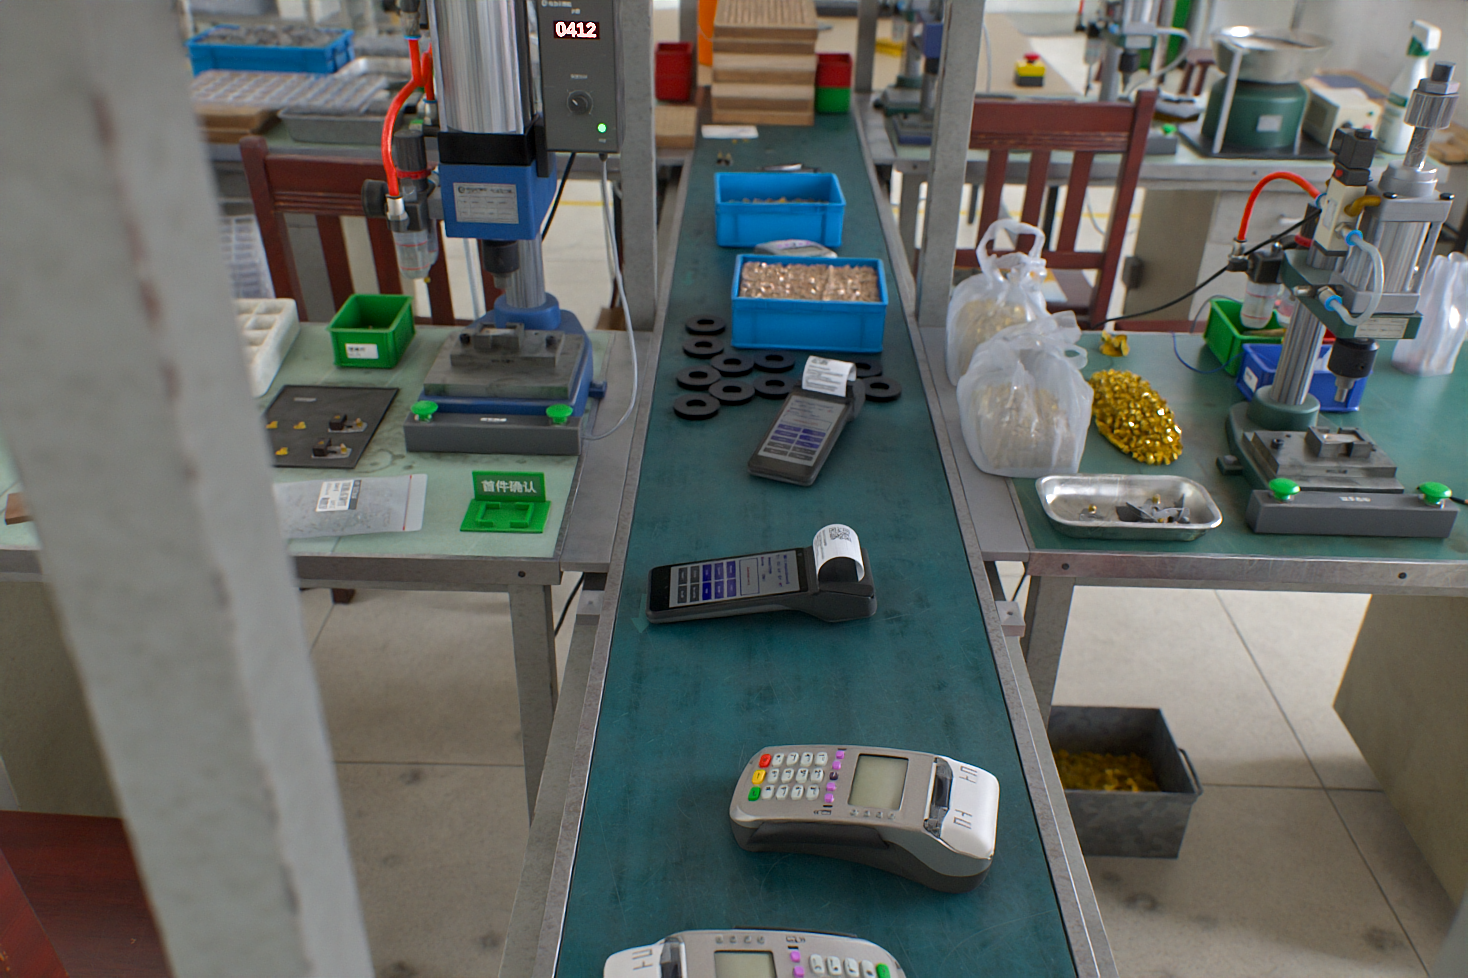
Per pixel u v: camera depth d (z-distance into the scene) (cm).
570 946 87.0
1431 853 181.4
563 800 107.8
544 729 141.8
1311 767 211.6
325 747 40.8
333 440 148.9
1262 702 225.8
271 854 37.4
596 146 138.7
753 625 119.3
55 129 26.3
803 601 117.4
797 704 109.5
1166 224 300.1
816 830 91.2
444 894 184.2
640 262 180.0
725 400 159.1
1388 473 138.9
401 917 180.5
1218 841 196.6
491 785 203.5
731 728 106.6
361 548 129.4
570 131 137.8
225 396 32.2
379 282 210.1
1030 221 255.1
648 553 129.7
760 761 98.2
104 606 32.7
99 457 30.4
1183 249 288.0
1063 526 132.7
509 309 163.8
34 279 28.0
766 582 119.5
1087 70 638.9
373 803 199.6
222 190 266.8
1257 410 151.5
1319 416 154.1
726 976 78.8
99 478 30.7
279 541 36.2
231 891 38.3
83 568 32.1
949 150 171.0
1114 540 133.8
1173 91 641.0
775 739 105.6
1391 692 192.9
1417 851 196.1
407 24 131.9
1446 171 259.5
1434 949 180.1
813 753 97.7
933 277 180.6
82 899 127.0
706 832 96.3
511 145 136.8
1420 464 149.8
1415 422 159.3
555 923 88.6
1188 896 187.0
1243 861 193.2
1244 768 210.9
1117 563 131.8
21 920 81.4
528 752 143.7
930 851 90.1
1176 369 171.9
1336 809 203.5
